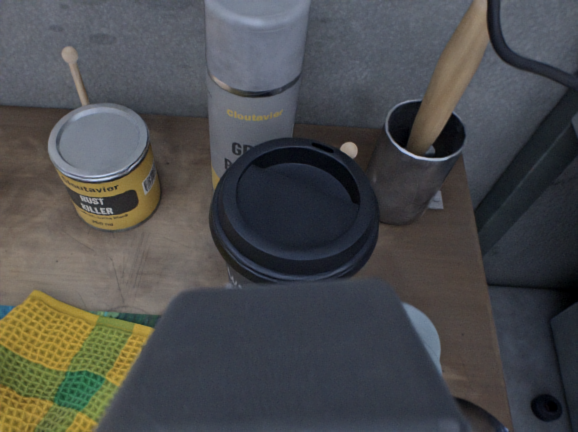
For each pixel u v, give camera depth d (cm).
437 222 44.4
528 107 46.4
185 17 40.8
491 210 56.4
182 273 41.6
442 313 40.2
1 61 46.2
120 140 38.7
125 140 38.7
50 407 32.7
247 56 28.2
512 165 52.4
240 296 6.5
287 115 33.4
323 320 5.5
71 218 44.1
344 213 26.4
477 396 37.0
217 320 5.8
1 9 41.4
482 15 28.5
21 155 47.5
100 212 40.7
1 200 44.9
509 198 53.0
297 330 5.4
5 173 46.4
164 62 44.9
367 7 38.8
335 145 48.6
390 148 37.5
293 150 28.4
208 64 31.0
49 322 37.2
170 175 46.5
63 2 40.4
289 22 26.9
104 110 40.1
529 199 52.9
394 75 44.3
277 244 25.0
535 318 74.7
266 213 26.3
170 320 6.0
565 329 68.7
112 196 38.9
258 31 26.8
